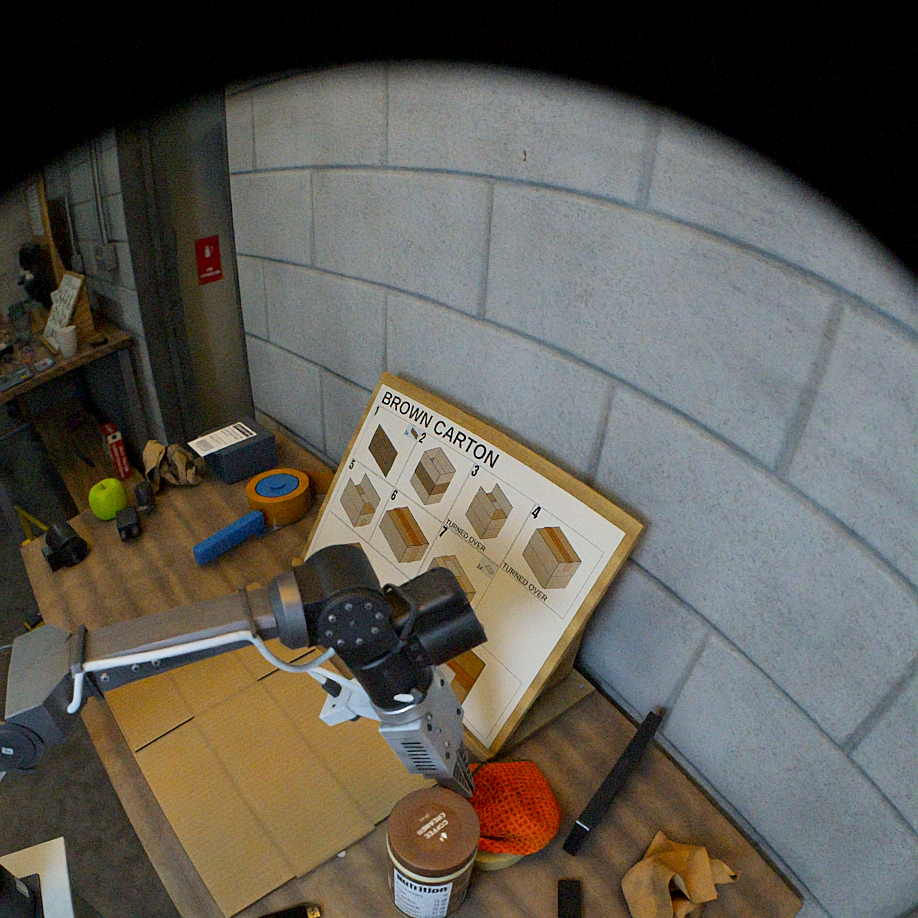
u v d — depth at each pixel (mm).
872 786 525
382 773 745
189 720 786
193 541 988
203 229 1654
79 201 1448
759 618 562
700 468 522
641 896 639
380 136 494
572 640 655
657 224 368
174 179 1390
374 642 464
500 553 691
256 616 419
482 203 489
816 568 470
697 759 753
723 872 621
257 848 691
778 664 569
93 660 394
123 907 1541
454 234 553
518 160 410
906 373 282
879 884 558
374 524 816
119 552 981
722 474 504
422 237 591
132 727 775
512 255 519
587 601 630
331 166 594
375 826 716
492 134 400
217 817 710
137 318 1607
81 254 1767
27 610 2148
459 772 623
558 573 646
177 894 665
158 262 1420
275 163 659
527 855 699
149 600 912
